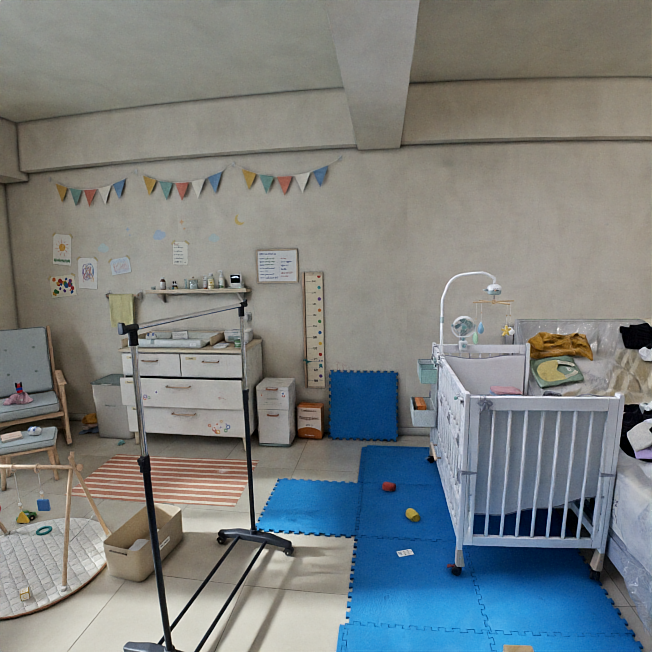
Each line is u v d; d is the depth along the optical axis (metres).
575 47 2.569
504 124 3.134
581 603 1.731
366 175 3.436
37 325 4.065
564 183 3.236
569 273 3.331
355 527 2.367
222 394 3.282
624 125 3.013
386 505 2.586
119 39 2.413
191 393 3.317
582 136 3.070
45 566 1.997
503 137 3.149
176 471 3.076
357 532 2.321
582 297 3.344
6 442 2.786
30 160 3.703
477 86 3.119
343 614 1.755
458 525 1.912
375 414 3.617
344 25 1.589
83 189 3.788
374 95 2.291
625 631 1.563
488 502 1.874
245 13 2.223
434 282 3.489
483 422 1.846
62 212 3.850
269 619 1.732
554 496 1.851
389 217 3.461
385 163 3.402
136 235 3.782
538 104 3.078
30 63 2.606
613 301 3.314
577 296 3.348
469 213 3.371
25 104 3.266
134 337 1.271
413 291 3.523
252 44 2.561
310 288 3.621
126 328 1.236
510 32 2.424
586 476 1.797
